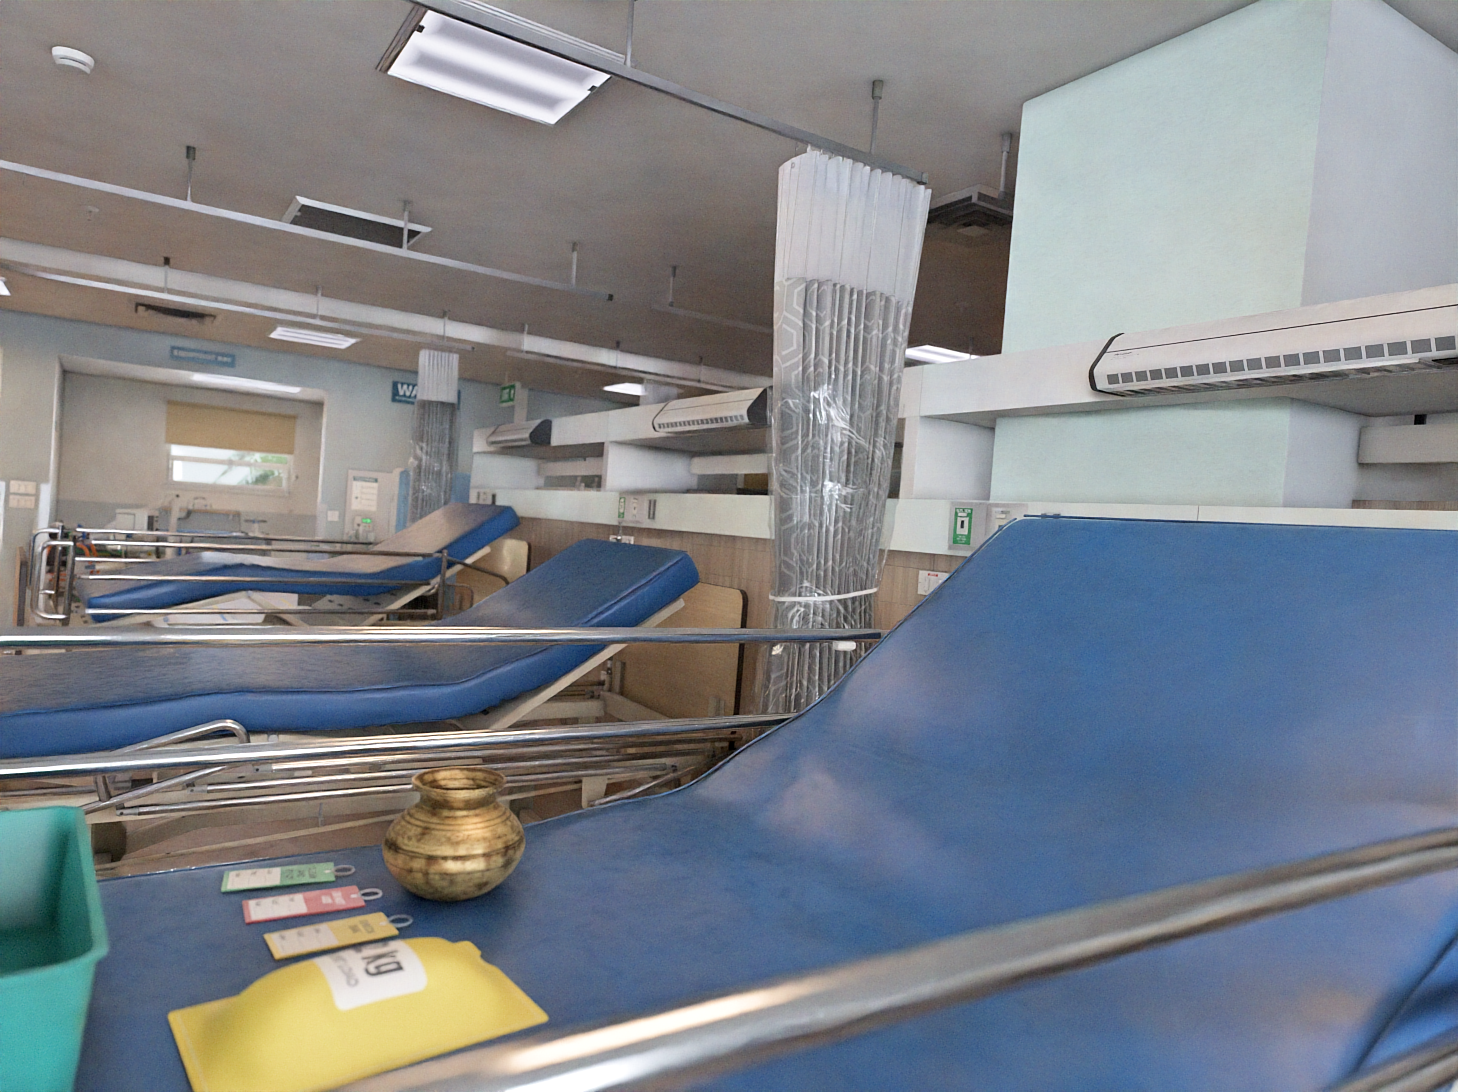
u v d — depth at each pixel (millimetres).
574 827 1263
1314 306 1914
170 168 4041
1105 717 1193
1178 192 2411
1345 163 2209
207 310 6550
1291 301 2164
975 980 384
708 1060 316
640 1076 302
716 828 1250
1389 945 800
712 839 1209
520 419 9302
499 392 9175
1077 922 428
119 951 872
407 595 4745
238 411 13144
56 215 4924
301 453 13631
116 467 12475
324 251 5187
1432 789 912
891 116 3001
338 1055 713
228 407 13046
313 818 4067
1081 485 2601
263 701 2426
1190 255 2373
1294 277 2162
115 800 2225
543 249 4802
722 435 4000
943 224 3948
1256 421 2214
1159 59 2479
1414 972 773
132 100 3361
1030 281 2786
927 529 2848
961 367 2767
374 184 4021
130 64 3076
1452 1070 628
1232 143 2302
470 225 4492
